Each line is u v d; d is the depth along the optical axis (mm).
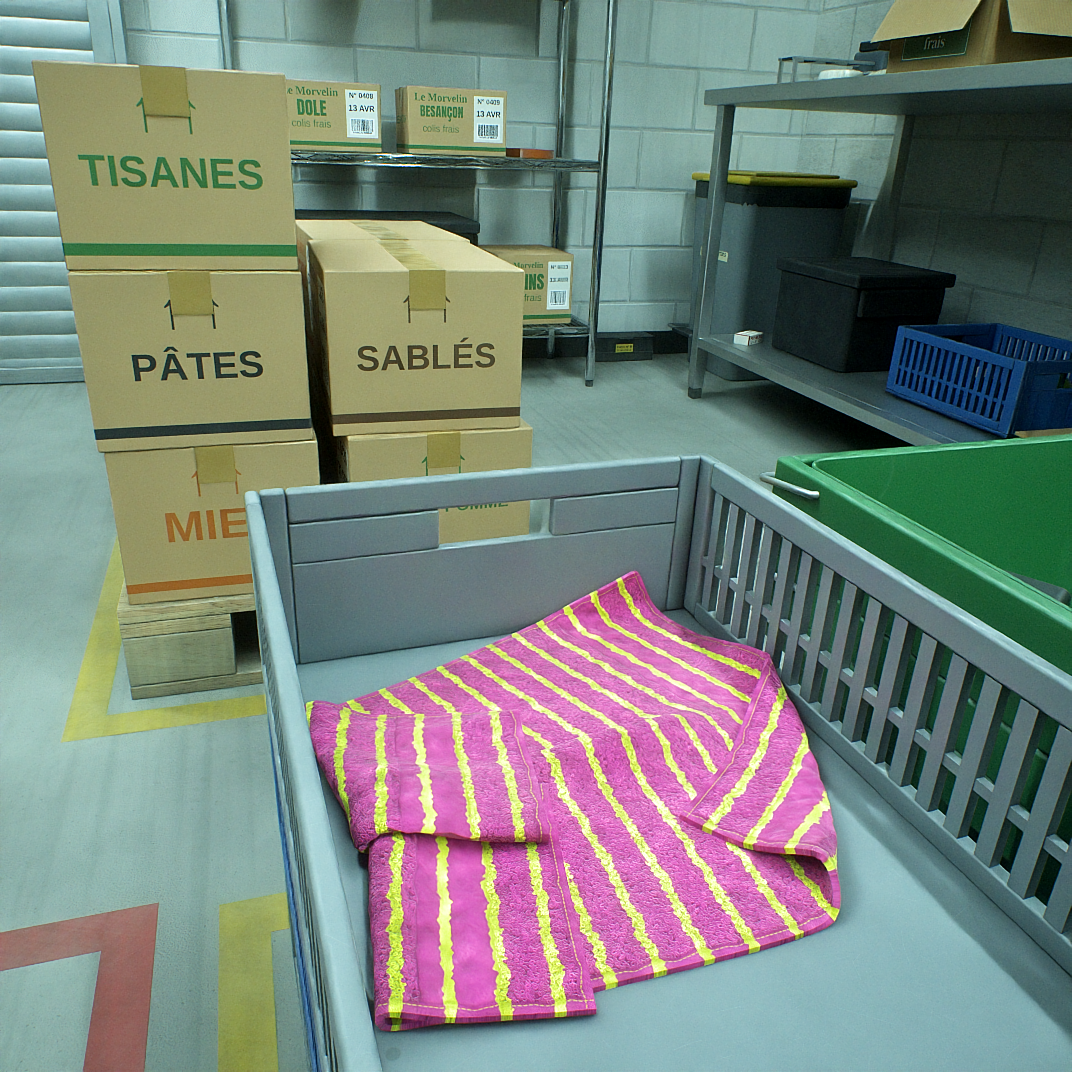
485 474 733
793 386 2356
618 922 503
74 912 924
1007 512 904
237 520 1220
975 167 2588
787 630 703
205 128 1033
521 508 1345
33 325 2752
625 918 505
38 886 954
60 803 1072
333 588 726
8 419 2460
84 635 1428
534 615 802
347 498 699
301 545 702
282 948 892
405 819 530
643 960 480
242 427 1173
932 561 646
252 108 1038
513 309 1224
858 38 3011
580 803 592
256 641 1387
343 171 2947
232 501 1208
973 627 523
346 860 544
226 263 1096
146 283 1071
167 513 1190
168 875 974
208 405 1149
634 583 820
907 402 2167
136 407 1124
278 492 680
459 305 1202
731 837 562
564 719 679
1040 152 2377
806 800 582
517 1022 448
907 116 2738
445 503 729
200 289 1091
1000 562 921
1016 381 1846
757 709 669
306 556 707
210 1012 824
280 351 1150
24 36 2498
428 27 2853
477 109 2647
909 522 684
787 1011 459
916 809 584
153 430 1141
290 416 1187
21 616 1476
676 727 646
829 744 664
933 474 861
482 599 777
